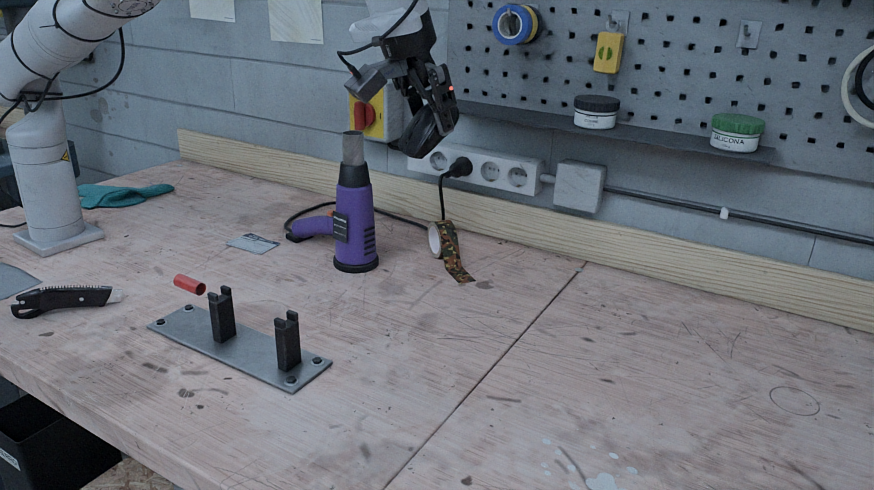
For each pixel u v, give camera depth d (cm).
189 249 115.6
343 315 96.2
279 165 148.0
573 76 106.0
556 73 107.4
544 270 112.2
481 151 118.9
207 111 157.3
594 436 73.2
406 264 112.7
